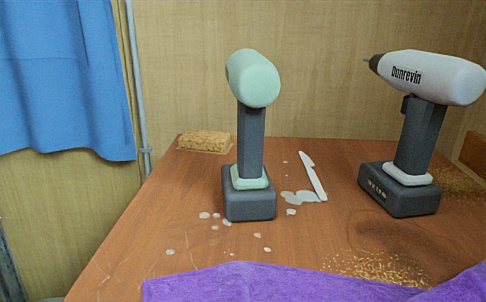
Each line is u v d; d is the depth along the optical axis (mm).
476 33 706
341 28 717
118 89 744
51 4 693
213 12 718
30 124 789
